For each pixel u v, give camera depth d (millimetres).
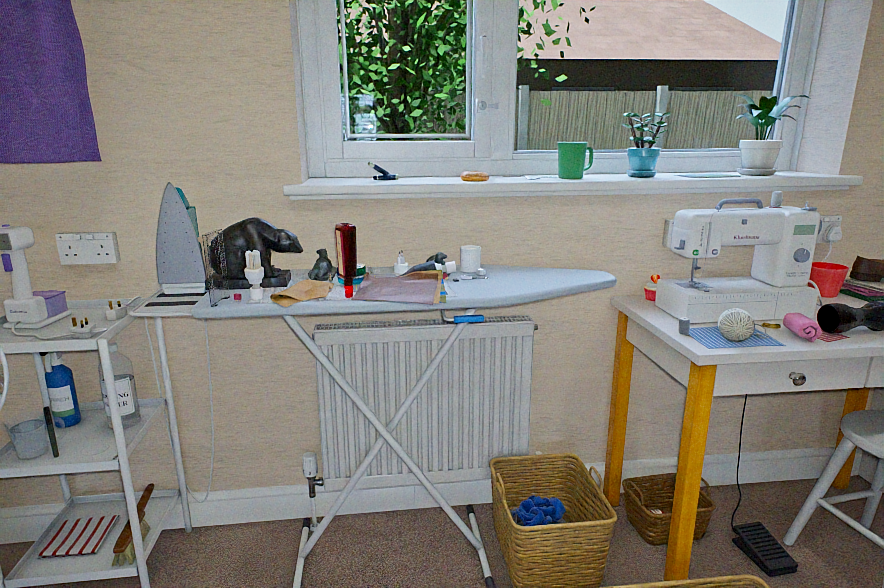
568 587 1636
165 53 1531
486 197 1741
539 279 1547
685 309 1575
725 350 1394
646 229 1833
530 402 1849
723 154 2028
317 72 1790
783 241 1585
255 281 1353
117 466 1430
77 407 1647
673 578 1571
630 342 1836
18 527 1838
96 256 1621
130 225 1641
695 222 1544
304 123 1793
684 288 1620
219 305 1326
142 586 1527
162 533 1885
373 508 1978
